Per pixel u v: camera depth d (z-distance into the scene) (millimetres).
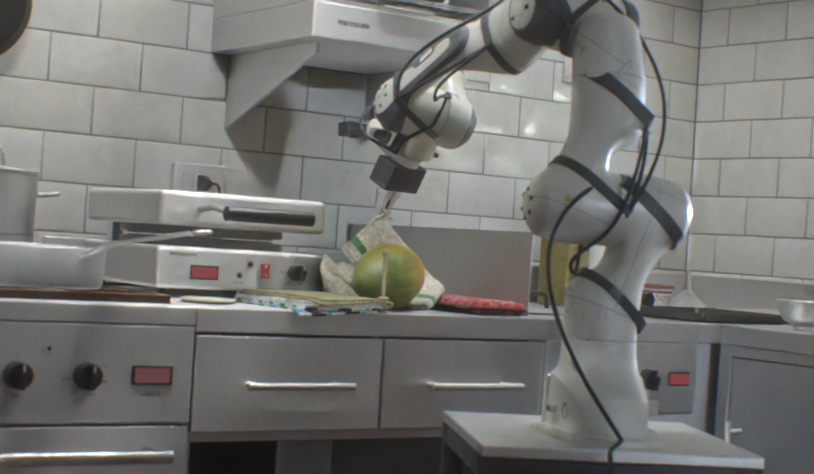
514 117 3570
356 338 2488
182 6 3064
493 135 3536
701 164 3888
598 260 3295
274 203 2651
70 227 2943
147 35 3022
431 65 2465
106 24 2970
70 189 2940
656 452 1989
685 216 2147
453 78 2621
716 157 3845
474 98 3500
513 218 3581
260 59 3006
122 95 2995
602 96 2144
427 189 3432
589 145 2130
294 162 3229
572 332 2137
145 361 2269
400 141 2593
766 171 3699
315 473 3257
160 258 2528
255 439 2417
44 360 2177
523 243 2792
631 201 2114
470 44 2420
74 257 2282
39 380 2173
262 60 2999
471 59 2405
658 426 2304
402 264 2603
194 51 3085
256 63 3020
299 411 2428
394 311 2614
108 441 2239
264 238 2675
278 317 2399
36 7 2885
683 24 3880
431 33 2902
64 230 2936
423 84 2465
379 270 2587
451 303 2718
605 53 2156
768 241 3681
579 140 2143
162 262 2531
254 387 2329
